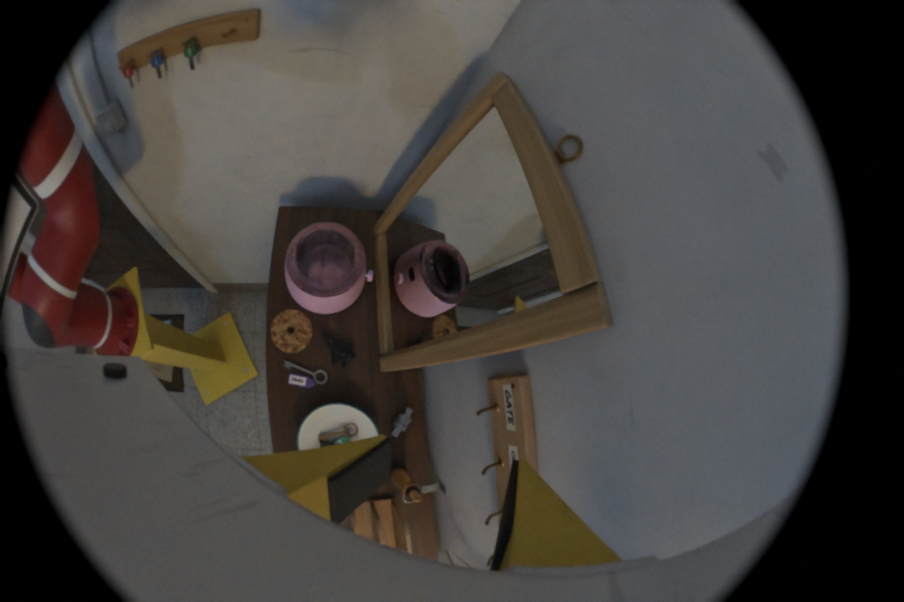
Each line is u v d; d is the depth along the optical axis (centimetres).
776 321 5.1
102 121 15.1
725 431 7.4
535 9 19.9
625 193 16.6
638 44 10.4
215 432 94.6
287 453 5.7
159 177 40.4
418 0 22.7
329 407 46.6
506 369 32.4
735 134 6.0
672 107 10.3
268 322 49.6
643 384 15.1
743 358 7.4
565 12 16.0
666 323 13.7
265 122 39.9
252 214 67.3
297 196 64.7
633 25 9.7
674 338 13.0
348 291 48.3
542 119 24.5
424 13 25.1
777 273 5.0
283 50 26.6
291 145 47.7
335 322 54.7
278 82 32.4
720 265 9.4
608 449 17.0
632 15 9.1
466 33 28.8
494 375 34.9
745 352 7.3
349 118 44.5
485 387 36.8
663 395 13.2
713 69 5.2
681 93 9.0
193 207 56.0
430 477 56.0
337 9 22.3
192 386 96.7
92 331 22.9
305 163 54.0
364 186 65.9
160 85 20.4
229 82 28.2
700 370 10.6
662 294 14.1
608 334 18.9
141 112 22.4
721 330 9.3
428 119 47.4
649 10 7.1
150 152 32.4
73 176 9.0
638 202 15.5
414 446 51.9
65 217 10.0
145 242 61.7
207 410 96.5
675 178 12.0
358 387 52.2
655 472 12.0
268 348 48.0
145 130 26.7
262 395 110.8
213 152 41.8
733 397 7.6
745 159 5.9
